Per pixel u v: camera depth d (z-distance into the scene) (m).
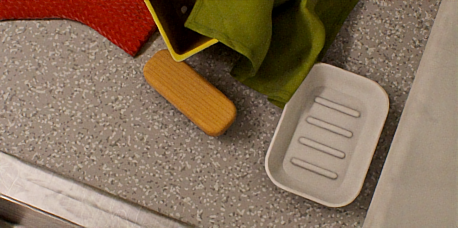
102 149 0.767
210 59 0.788
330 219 0.748
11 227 0.920
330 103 0.766
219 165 0.762
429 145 0.289
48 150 0.767
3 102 0.779
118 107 0.777
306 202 0.752
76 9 0.795
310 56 0.754
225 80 0.782
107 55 0.790
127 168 0.762
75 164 0.764
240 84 0.781
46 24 0.799
